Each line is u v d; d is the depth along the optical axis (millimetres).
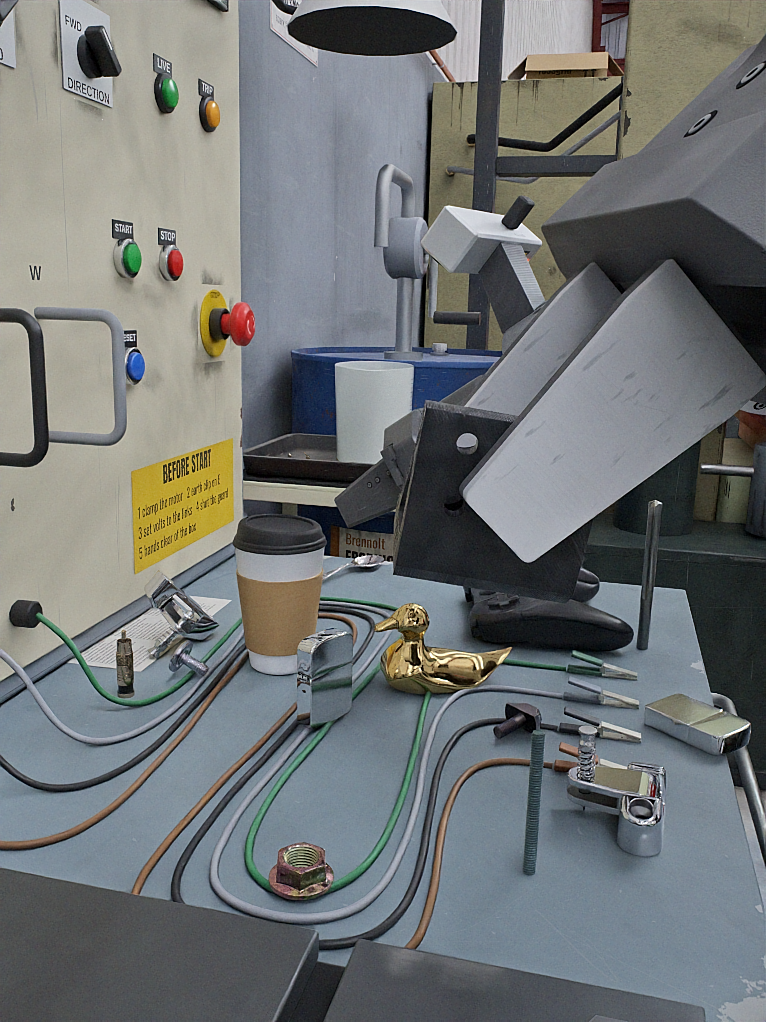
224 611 778
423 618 619
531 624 697
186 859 426
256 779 505
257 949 315
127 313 691
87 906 335
